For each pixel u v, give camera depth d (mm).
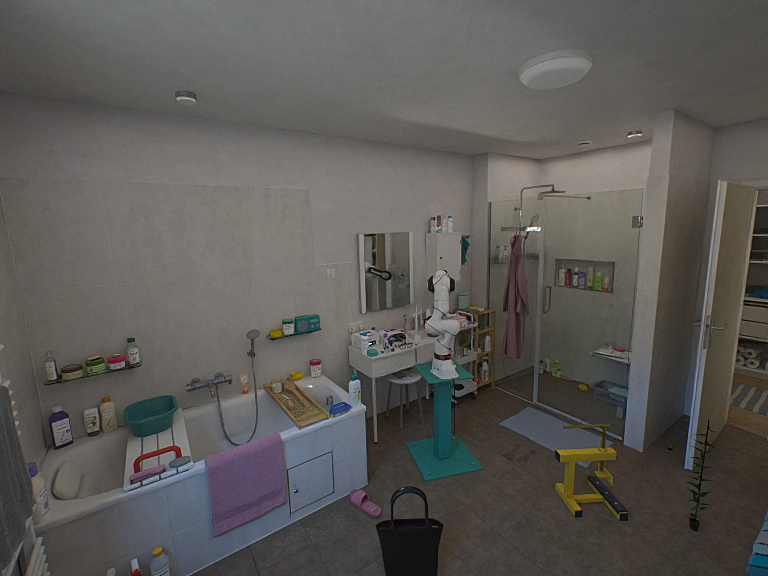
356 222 3038
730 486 2359
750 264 4237
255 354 2658
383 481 2489
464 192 3746
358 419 2359
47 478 1758
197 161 2307
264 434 2636
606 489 2287
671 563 1842
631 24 1324
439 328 2530
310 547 1989
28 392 1836
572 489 2225
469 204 3810
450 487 2415
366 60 1555
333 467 2289
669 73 1778
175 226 2269
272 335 2595
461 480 2479
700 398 2423
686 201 2656
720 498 2260
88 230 2026
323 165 2807
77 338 2053
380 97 2004
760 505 2197
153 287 2238
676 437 2903
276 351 2749
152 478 1705
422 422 3195
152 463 1816
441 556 1914
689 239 2794
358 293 3119
